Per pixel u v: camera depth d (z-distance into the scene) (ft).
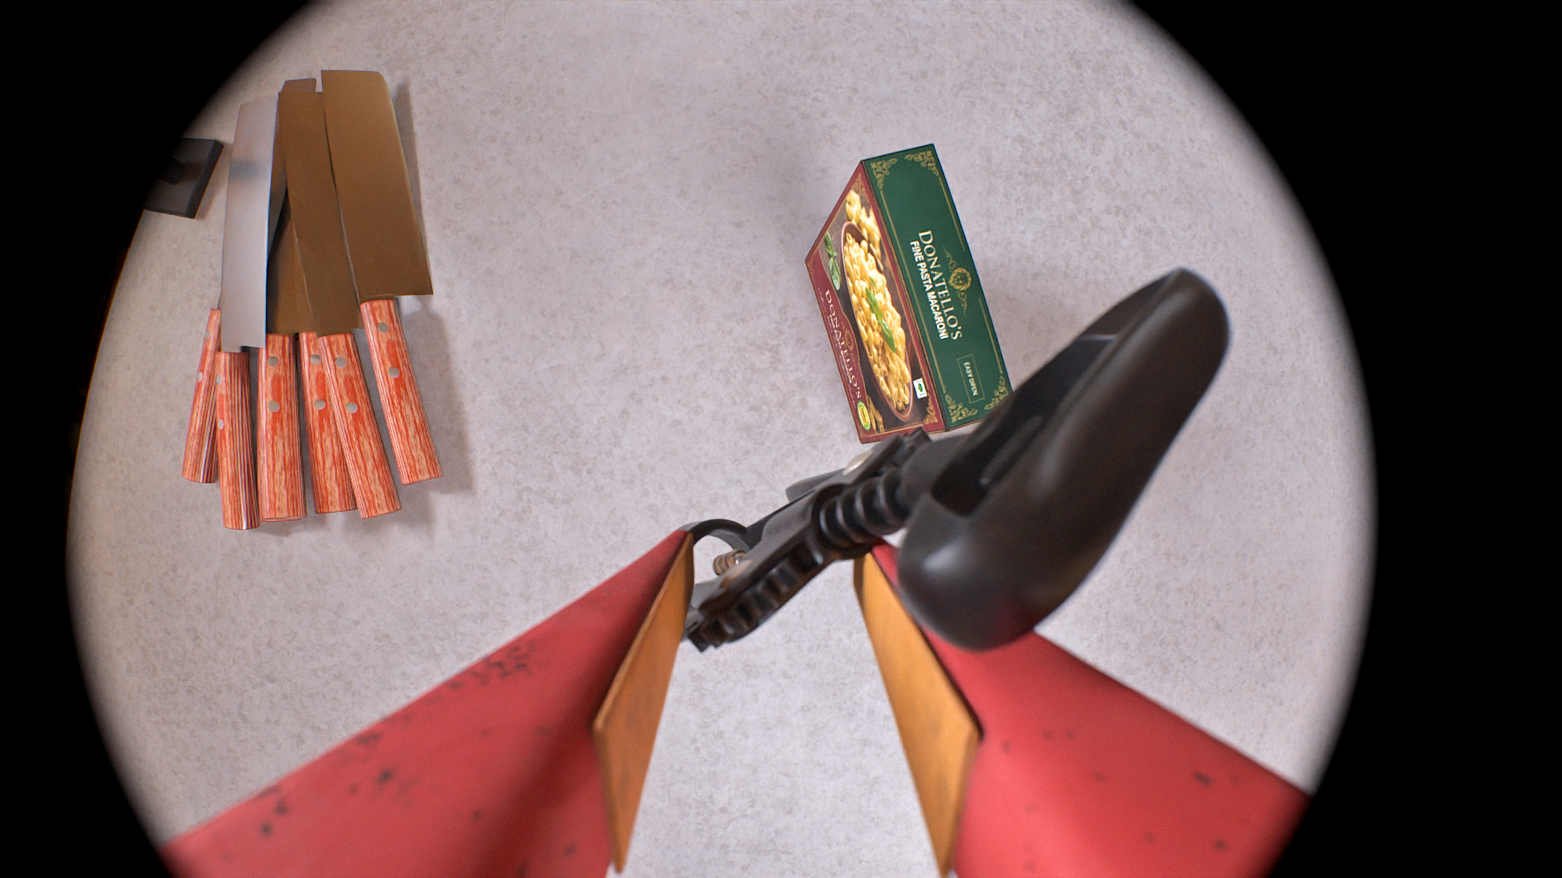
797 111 1.197
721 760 1.303
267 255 1.071
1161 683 1.354
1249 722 1.384
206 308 1.157
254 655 1.225
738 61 1.181
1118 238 1.258
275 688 1.234
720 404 1.239
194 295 1.152
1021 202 1.239
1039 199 1.241
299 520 1.208
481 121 1.162
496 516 1.232
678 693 1.285
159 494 1.183
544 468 1.230
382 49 1.132
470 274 1.189
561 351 1.212
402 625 1.239
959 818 0.194
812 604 1.286
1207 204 1.263
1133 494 0.166
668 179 1.195
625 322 1.215
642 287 1.211
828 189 1.215
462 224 1.179
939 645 0.242
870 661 1.303
